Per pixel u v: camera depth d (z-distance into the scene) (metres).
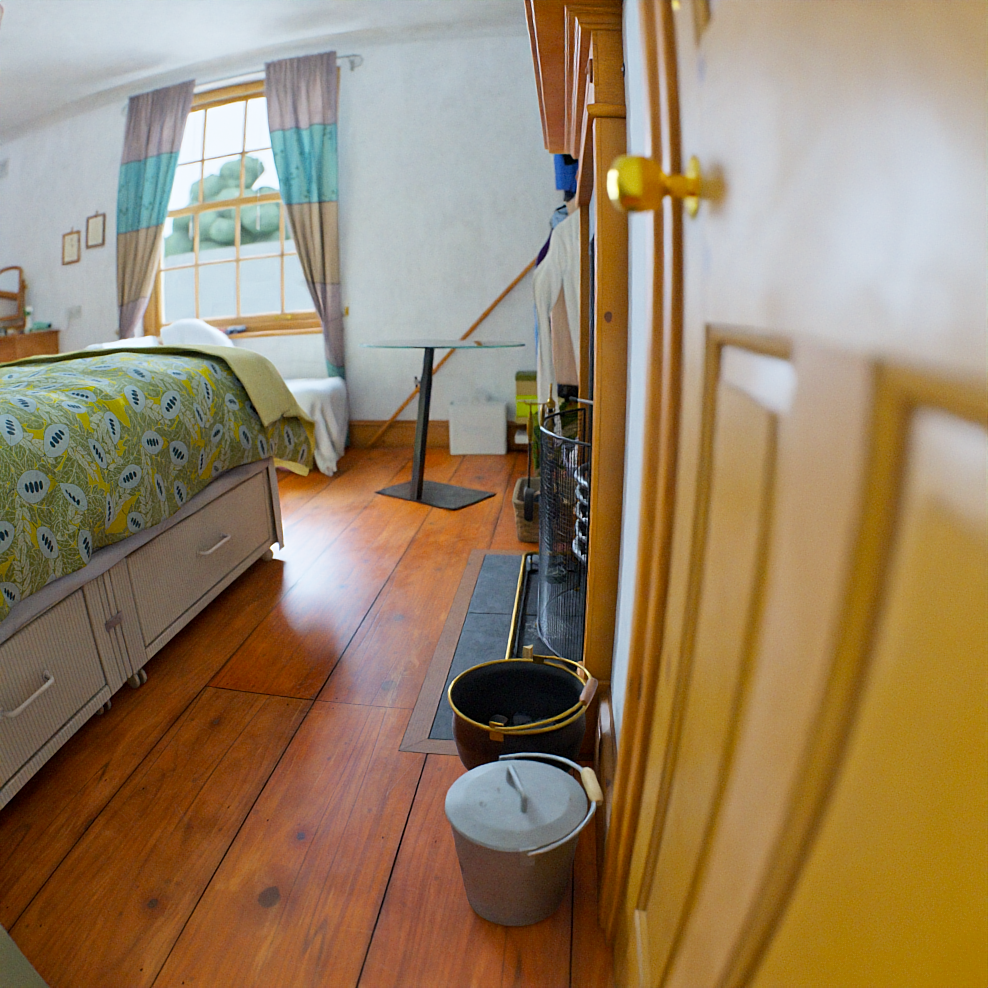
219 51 3.202
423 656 1.651
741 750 0.336
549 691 1.218
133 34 2.631
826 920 0.192
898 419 0.193
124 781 1.090
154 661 1.553
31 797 0.981
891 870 0.156
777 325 0.300
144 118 3.407
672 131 0.514
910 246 0.162
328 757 1.241
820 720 0.236
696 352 0.502
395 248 3.690
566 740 1.042
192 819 1.021
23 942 0.646
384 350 3.866
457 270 3.701
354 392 3.951
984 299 0.127
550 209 3.558
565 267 2.574
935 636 0.157
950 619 0.150
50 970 0.614
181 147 3.478
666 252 0.565
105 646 1.269
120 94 3.449
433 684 1.524
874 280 0.190
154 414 1.409
